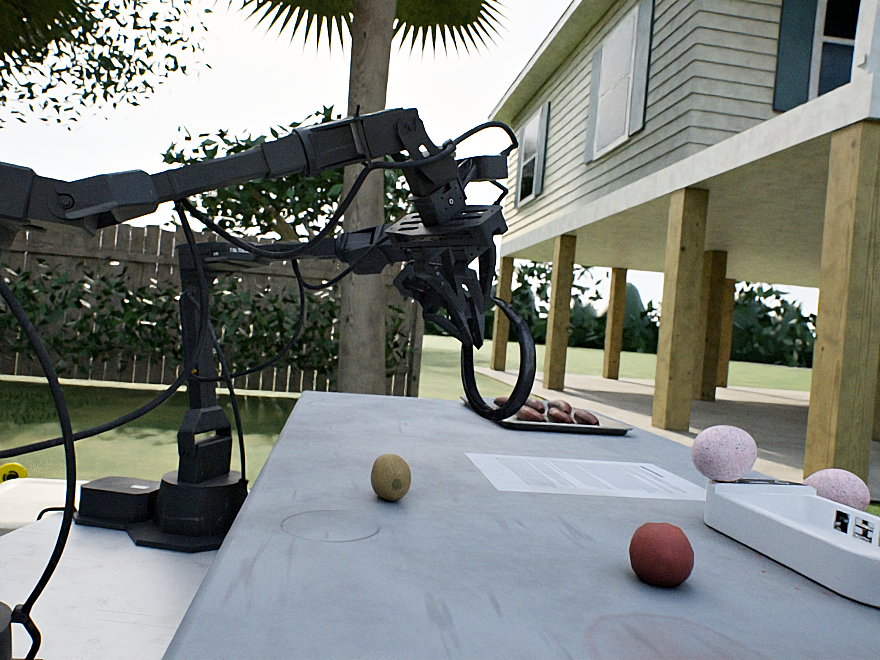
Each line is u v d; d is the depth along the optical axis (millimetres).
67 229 536
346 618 408
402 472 667
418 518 627
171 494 968
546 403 1642
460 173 700
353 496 685
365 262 963
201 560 897
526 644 393
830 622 464
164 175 545
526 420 1313
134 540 939
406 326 7396
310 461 832
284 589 443
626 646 401
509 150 752
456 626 409
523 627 415
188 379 1011
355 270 983
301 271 7177
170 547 923
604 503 744
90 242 6893
